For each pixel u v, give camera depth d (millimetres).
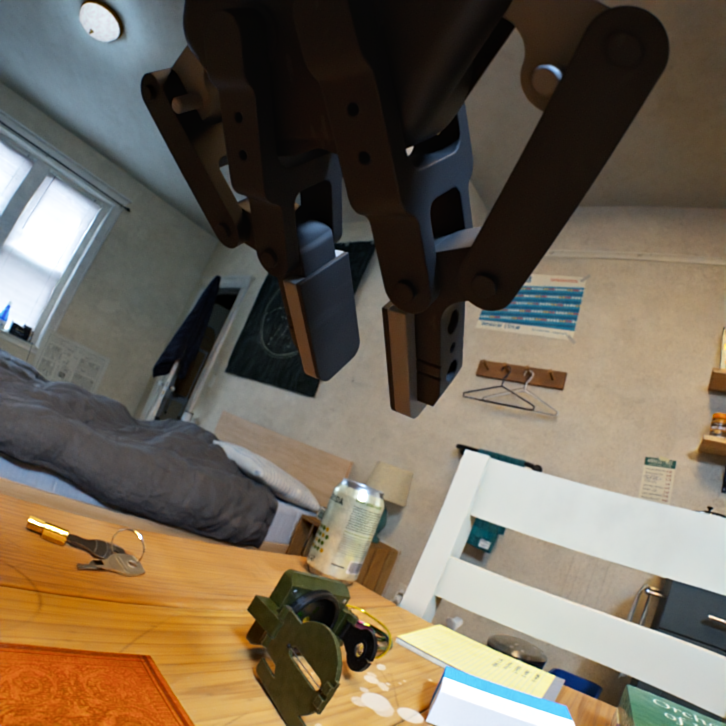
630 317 1919
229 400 3524
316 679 242
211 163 112
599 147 55
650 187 1933
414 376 115
